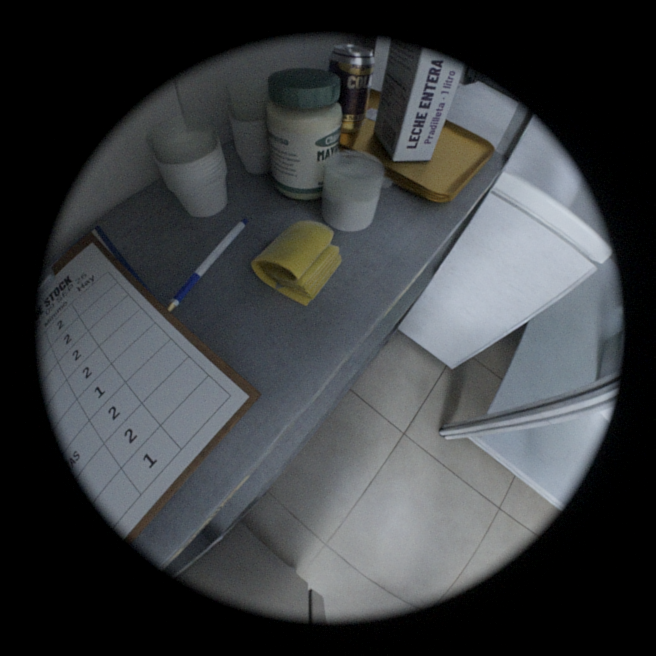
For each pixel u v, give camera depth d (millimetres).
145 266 270
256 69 346
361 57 290
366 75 313
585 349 1035
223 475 191
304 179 296
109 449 166
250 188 336
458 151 398
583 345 1044
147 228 295
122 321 218
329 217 306
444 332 1032
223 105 352
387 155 370
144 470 162
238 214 313
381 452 1025
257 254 287
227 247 288
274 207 322
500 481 992
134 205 313
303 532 881
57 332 211
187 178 250
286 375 229
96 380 191
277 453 520
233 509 467
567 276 562
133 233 291
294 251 235
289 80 222
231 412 183
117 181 304
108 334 211
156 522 170
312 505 925
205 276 269
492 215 598
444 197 329
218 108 350
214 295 260
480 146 411
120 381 191
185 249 284
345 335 250
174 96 286
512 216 566
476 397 1150
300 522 897
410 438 1057
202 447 171
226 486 187
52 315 220
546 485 778
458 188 326
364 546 871
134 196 321
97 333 211
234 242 292
